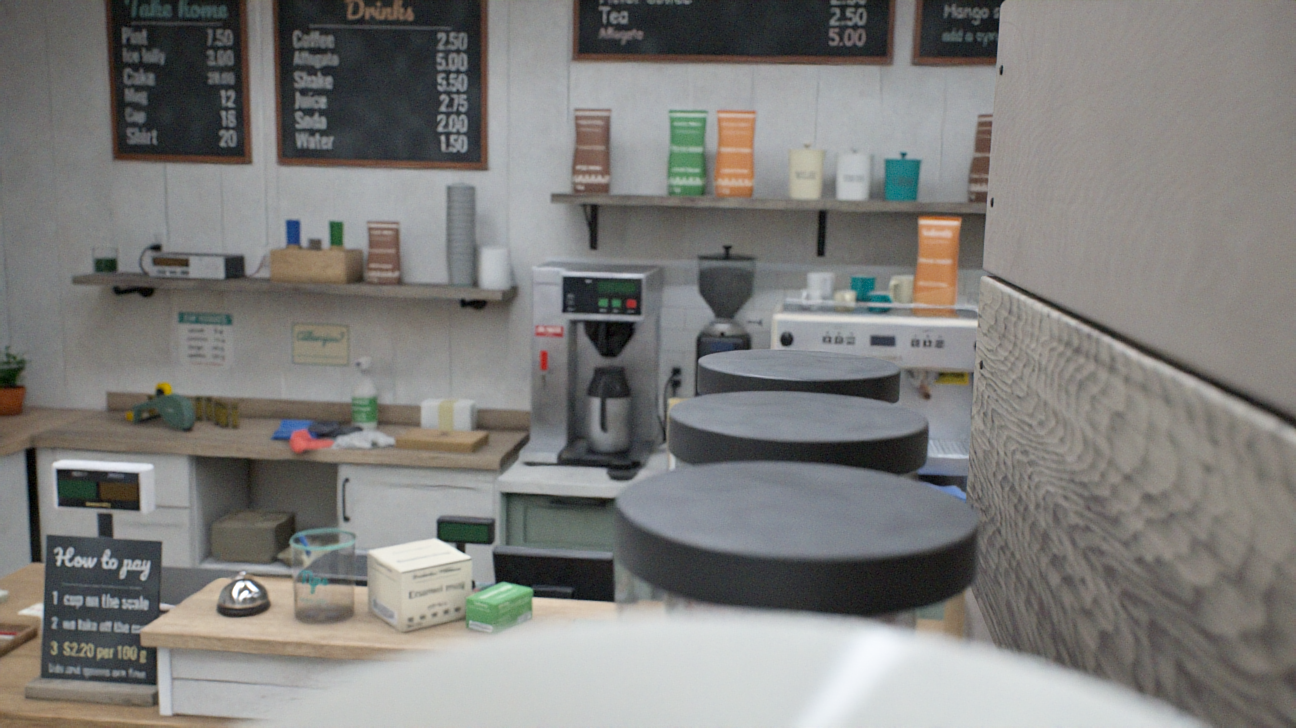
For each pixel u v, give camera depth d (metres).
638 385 3.961
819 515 0.303
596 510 3.602
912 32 3.879
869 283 3.756
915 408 3.694
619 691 0.129
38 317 4.395
